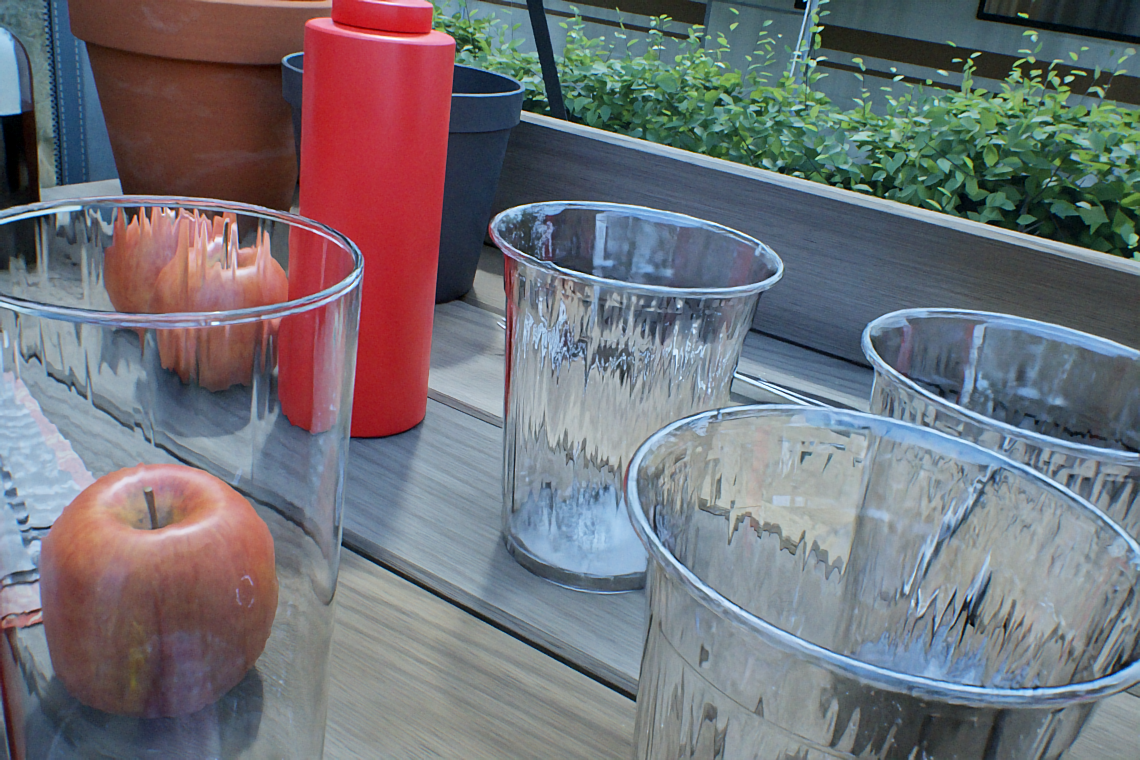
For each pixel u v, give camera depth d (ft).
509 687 0.991
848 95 18.088
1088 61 16.003
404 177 1.284
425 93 1.260
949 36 16.974
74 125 2.718
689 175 1.997
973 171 8.547
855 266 1.867
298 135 1.819
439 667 1.005
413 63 1.234
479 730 0.934
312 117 1.270
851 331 1.902
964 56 16.914
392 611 1.074
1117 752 1.020
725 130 9.464
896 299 1.843
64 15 2.612
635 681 1.026
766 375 1.816
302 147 1.309
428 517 1.249
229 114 2.001
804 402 1.667
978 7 16.607
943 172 8.666
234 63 1.933
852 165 8.794
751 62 18.766
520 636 1.083
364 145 1.255
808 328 1.946
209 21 1.886
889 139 9.377
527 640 1.079
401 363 1.387
